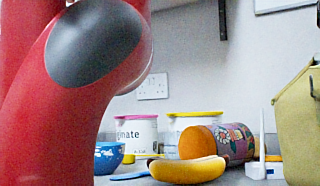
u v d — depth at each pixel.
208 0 1.460
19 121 0.547
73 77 0.544
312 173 0.667
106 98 0.586
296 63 1.257
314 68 0.688
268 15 1.315
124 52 0.584
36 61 0.557
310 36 1.230
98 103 0.574
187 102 1.518
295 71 1.259
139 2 0.779
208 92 1.460
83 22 0.561
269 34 1.313
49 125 0.542
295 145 0.675
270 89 1.312
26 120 0.544
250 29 1.356
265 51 1.322
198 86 1.487
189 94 1.513
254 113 1.347
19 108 0.550
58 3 0.607
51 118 0.542
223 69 1.421
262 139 0.865
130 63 0.603
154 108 1.619
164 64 1.587
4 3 0.597
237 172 0.984
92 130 0.580
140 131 1.329
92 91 0.560
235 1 1.391
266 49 1.320
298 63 1.253
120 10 0.591
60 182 0.556
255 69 1.345
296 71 1.257
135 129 1.328
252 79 1.352
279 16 1.292
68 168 0.561
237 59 1.387
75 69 0.544
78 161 0.570
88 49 0.550
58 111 0.543
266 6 1.307
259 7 1.322
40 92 0.542
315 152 0.667
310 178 0.669
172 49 1.562
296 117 0.674
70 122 0.551
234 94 1.394
